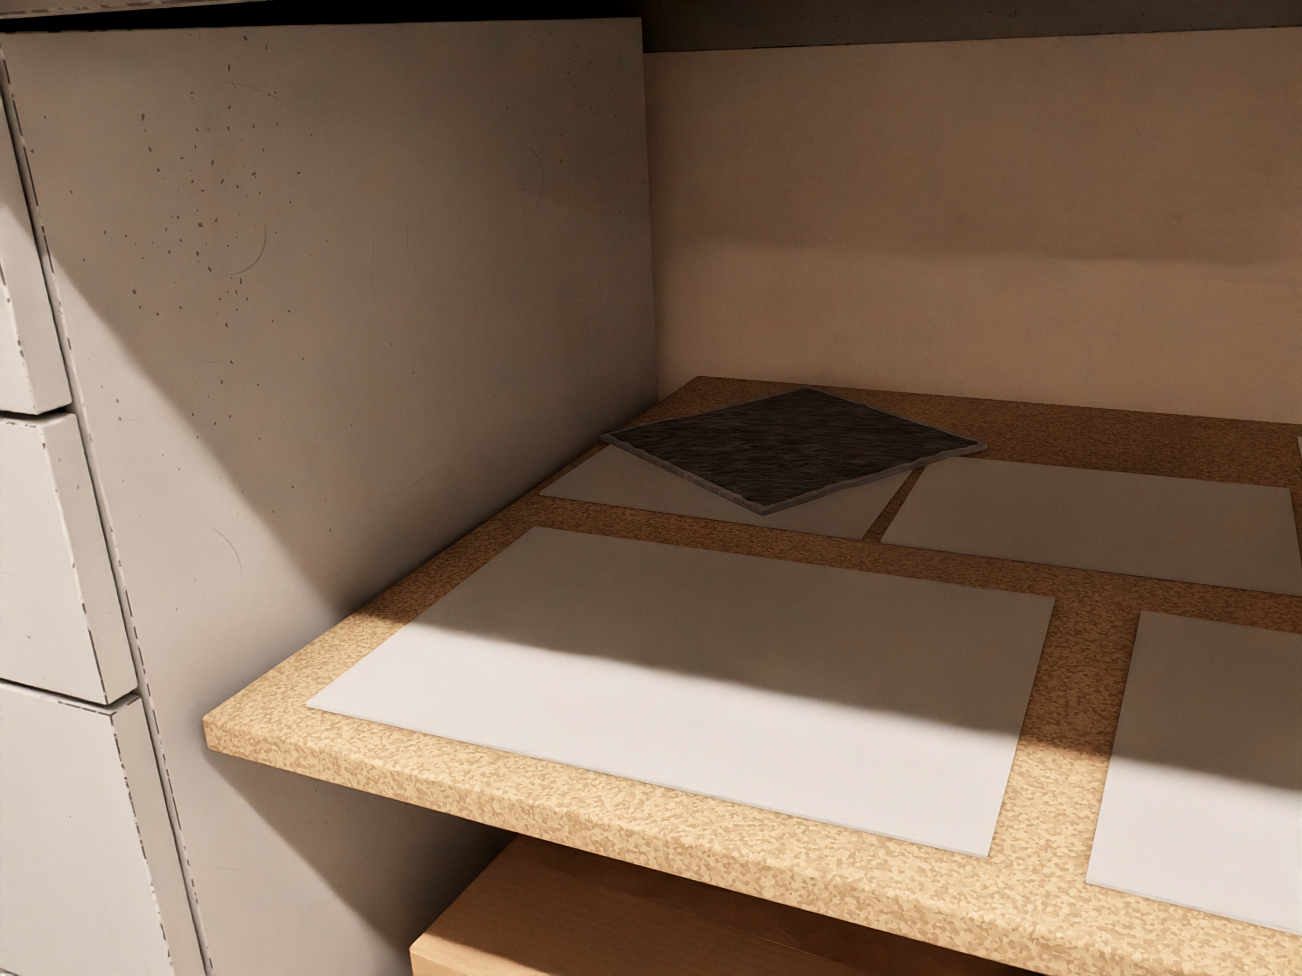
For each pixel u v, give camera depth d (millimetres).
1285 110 810
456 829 767
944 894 405
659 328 1070
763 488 751
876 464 783
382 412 647
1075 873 412
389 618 618
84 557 484
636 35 870
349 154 598
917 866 419
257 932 602
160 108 489
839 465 784
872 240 961
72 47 449
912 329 972
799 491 742
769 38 865
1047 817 441
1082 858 419
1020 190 900
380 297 634
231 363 541
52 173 447
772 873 425
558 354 818
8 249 437
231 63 521
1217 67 818
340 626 612
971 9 802
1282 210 832
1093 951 380
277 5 1033
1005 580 627
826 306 997
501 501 771
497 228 730
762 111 962
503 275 742
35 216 445
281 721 528
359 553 642
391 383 651
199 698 547
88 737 517
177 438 517
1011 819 441
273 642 588
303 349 584
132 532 501
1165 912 392
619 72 852
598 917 663
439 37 655
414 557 690
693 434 858
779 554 670
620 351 905
